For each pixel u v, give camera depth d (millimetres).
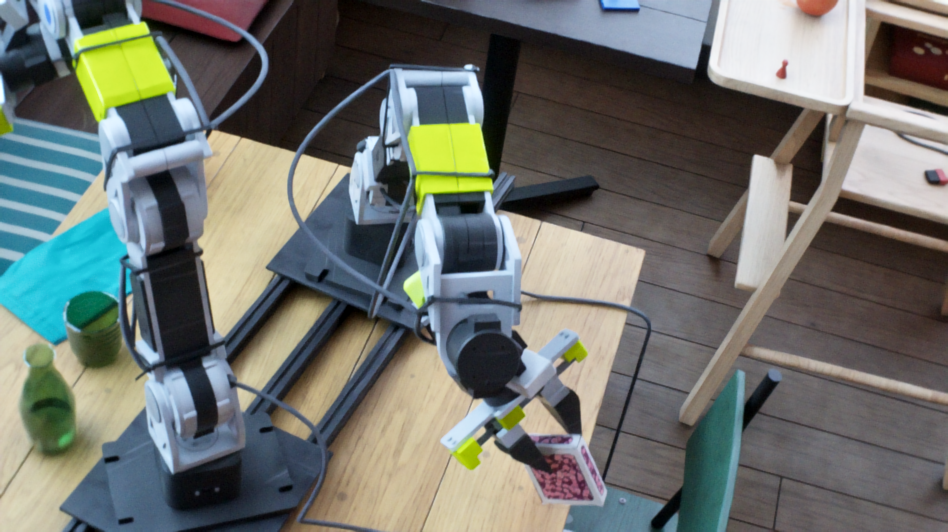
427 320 1245
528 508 1455
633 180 3066
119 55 1186
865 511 2455
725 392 1663
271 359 1564
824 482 2496
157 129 1166
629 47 2109
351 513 1423
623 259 1756
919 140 2386
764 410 2609
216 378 1288
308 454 1439
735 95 3354
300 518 1358
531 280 1708
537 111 3209
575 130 3173
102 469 1392
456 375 1236
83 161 2168
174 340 1271
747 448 2535
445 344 1224
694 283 2845
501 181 1808
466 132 1293
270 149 1832
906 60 2923
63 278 1611
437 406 1543
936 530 2440
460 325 1214
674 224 2973
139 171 1143
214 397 1286
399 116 1281
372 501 1438
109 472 1379
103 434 1457
